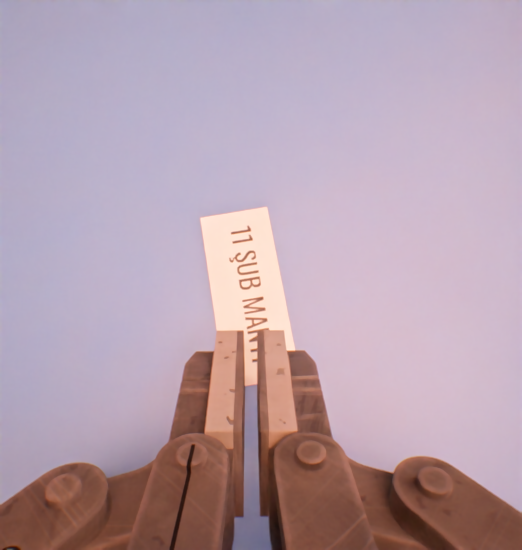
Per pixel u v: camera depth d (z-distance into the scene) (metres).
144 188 0.168
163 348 0.150
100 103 0.180
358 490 0.075
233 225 0.163
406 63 0.184
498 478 0.136
